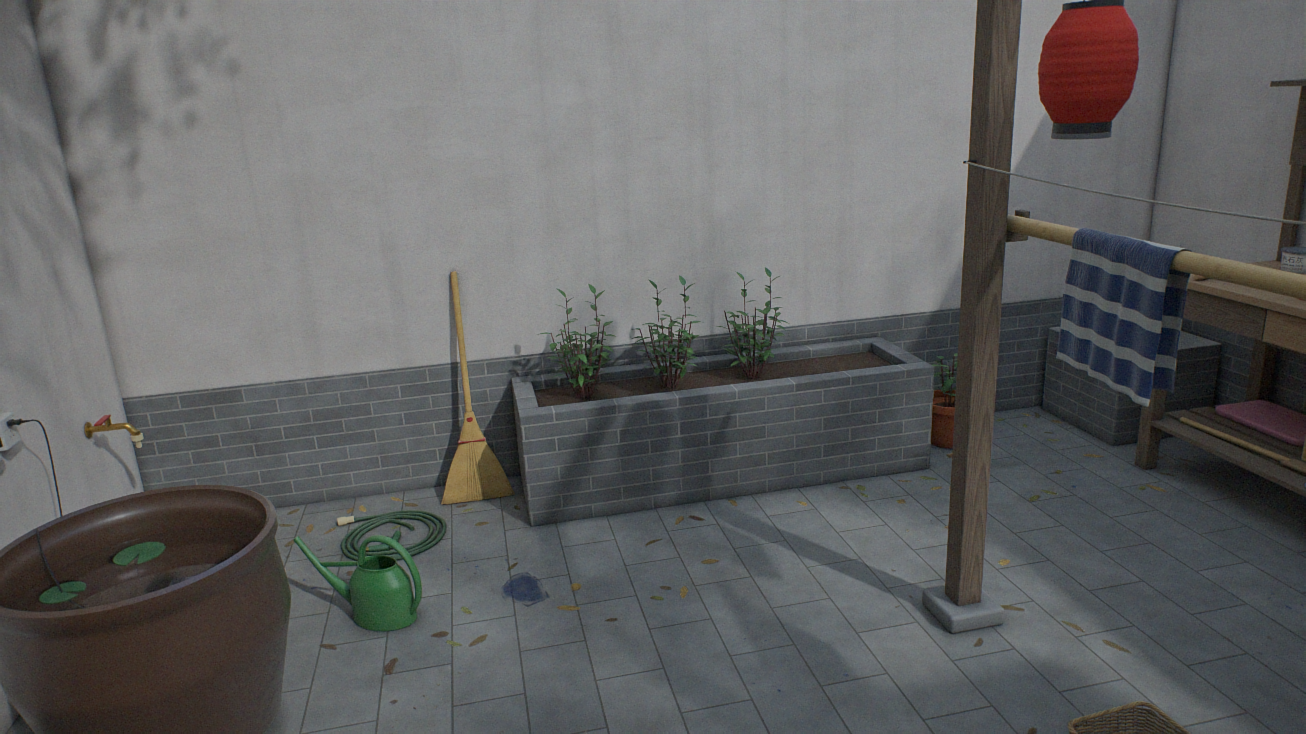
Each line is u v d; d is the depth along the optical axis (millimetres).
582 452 3390
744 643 2645
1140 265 1909
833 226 3900
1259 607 2693
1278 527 3147
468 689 2501
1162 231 4186
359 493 3758
